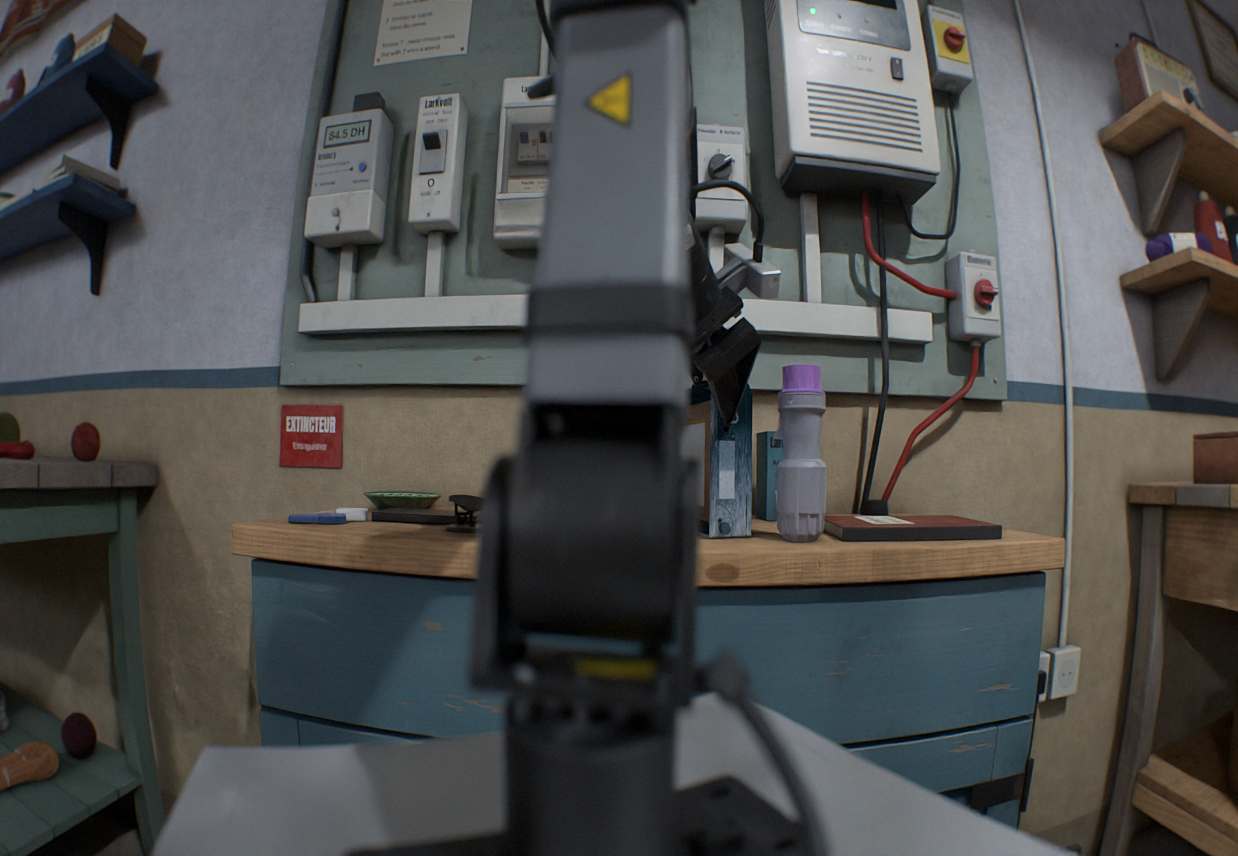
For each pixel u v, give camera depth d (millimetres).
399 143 999
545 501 181
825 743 307
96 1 1073
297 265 996
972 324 905
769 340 972
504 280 985
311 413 1001
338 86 1008
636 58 221
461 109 949
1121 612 954
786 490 611
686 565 177
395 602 568
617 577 175
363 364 985
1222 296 848
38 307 1038
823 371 968
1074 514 965
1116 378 972
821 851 133
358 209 920
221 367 1013
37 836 552
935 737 552
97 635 1001
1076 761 946
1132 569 957
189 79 1041
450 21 1005
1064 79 998
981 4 1008
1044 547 542
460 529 630
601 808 159
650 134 216
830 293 972
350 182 927
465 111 974
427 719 563
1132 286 950
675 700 167
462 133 966
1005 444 975
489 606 183
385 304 958
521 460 187
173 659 996
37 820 587
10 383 1035
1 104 878
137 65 992
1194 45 997
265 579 572
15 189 1058
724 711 361
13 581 1013
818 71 870
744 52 991
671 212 208
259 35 1040
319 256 995
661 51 219
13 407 1031
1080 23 1003
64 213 876
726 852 196
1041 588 552
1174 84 807
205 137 1034
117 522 907
